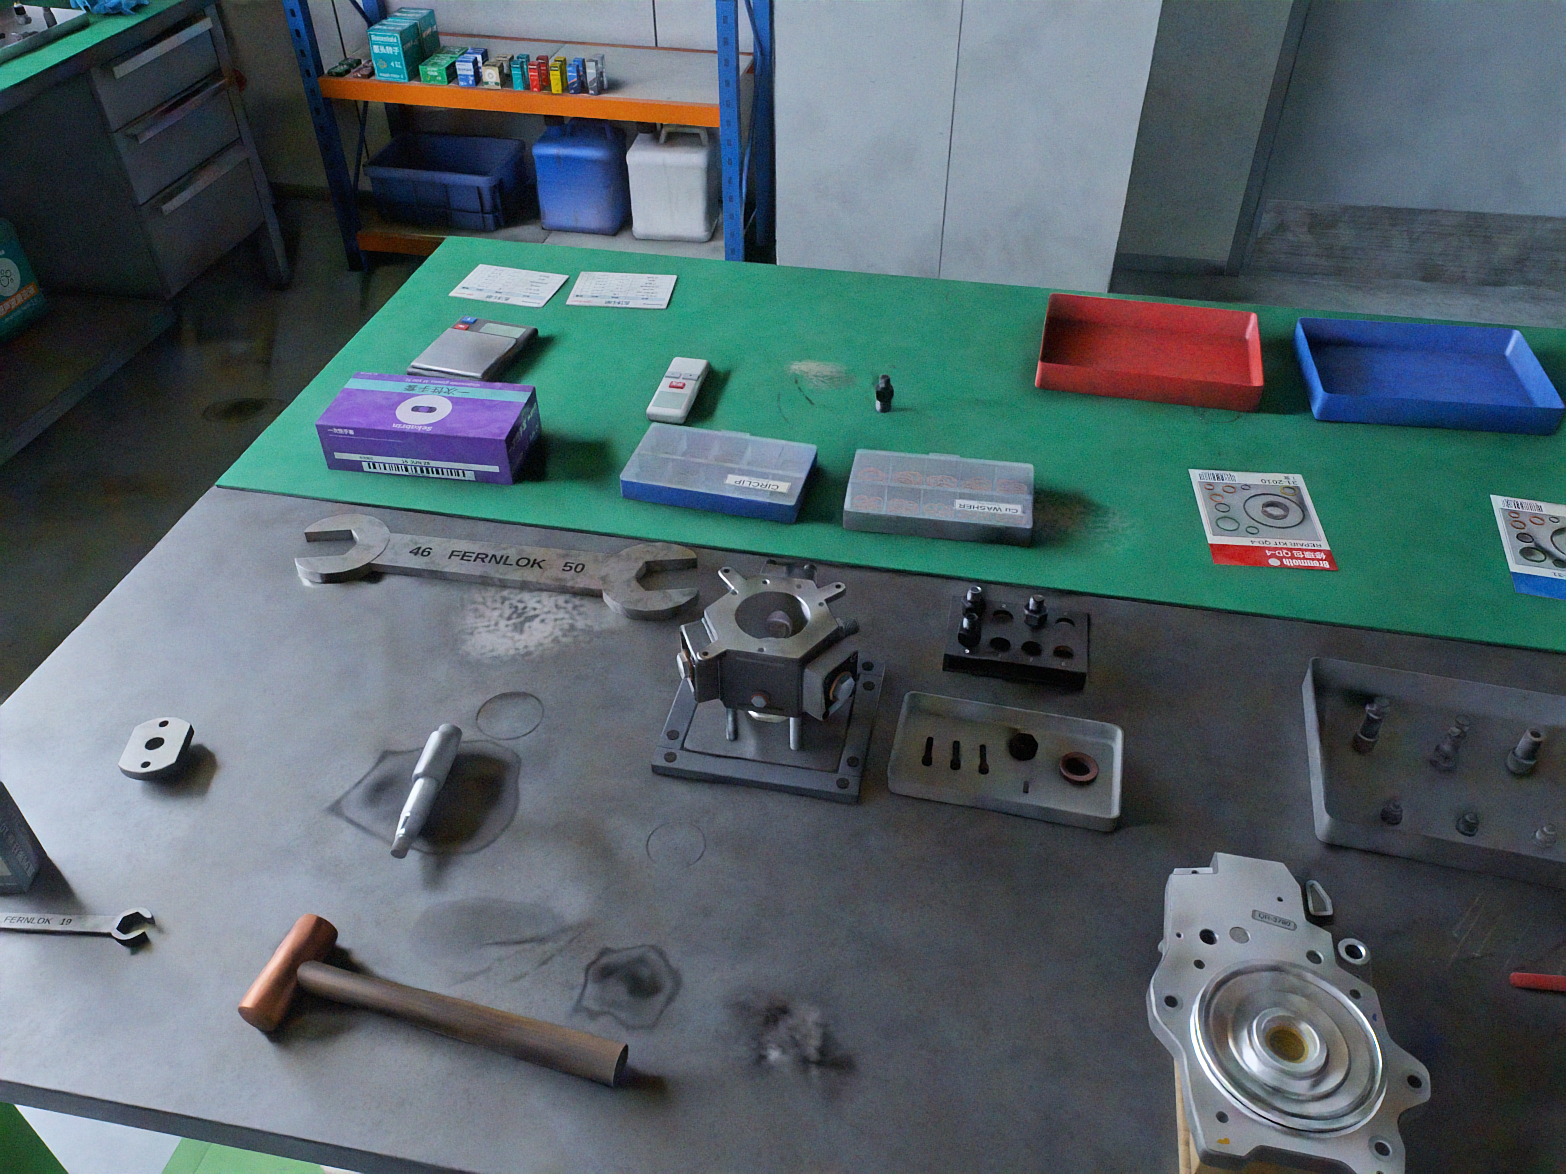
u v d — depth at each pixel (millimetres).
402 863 1057
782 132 3195
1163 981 889
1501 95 3232
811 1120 885
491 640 1270
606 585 1313
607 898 1029
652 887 1037
